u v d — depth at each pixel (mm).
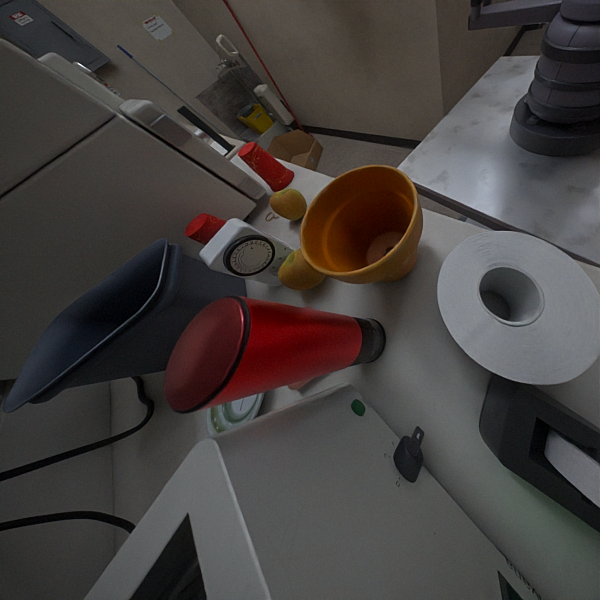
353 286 301
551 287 139
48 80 232
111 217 304
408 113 1495
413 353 232
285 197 365
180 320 269
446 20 1000
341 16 1167
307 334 123
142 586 84
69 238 281
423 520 128
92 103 259
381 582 90
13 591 185
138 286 296
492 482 167
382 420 197
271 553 78
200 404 79
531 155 411
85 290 310
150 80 2009
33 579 193
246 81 2467
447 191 435
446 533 129
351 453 141
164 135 314
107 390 354
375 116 1720
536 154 408
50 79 233
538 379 119
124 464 279
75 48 1619
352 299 291
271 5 1366
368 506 116
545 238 323
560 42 288
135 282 291
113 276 279
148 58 1955
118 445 297
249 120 2407
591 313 125
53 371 242
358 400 196
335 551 90
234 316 93
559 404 153
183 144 338
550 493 126
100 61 1723
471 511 163
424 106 1367
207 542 81
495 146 454
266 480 98
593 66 278
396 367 230
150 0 1853
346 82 1577
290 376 113
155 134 333
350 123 2007
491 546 141
